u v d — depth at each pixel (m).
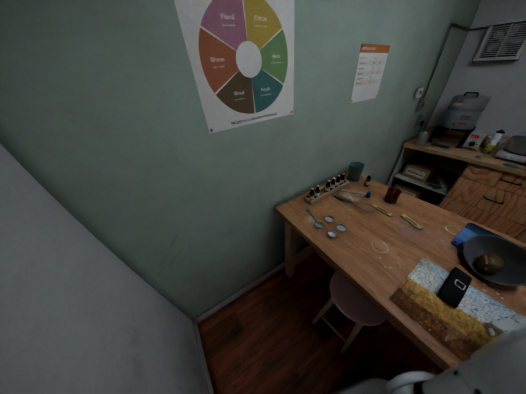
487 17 1.270
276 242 1.345
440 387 0.220
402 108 1.395
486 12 1.263
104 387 0.378
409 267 0.661
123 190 0.587
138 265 0.769
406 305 0.551
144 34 0.428
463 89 1.574
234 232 1.016
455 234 0.759
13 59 0.329
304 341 1.147
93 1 0.353
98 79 0.423
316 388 0.947
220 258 1.067
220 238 0.977
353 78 0.918
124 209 0.619
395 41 0.952
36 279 0.343
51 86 0.383
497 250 0.609
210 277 1.110
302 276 1.547
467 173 1.410
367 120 1.194
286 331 1.208
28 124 0.390
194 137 0.631
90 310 0.448
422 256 0.692
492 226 1.376
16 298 0.290
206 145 0.671
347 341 0.948
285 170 0.989
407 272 0.645
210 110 0.614
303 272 1.579
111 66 0.425
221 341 1.194
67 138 0.444
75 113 0.430
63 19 0.343
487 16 1.268
